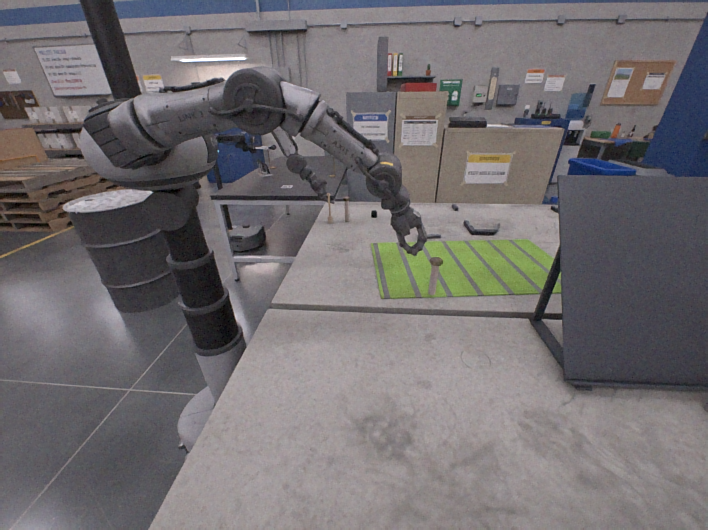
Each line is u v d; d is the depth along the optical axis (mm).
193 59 4438
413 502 313
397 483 330
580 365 433
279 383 451
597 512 302
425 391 436
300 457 355
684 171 2274
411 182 2479
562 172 4851
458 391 435
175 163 568
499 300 633
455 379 454
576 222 454
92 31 509
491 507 308
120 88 553
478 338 532
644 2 4003
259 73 376
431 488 325
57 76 5016
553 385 441
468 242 889
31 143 3864
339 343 525
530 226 1007
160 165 554
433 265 604
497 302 627
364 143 446
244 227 2877
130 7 4470
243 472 341
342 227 1015
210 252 773
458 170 2401
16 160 3704
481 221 1053
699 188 447
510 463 346
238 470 343
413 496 318
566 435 374
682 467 337
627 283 440
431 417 399
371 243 890
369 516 303
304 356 499
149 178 565
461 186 2464
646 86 4472
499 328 555
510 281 694
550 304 619
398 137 2310
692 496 312
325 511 307
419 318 583
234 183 2237
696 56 2190
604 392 429
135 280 1874
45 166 3649
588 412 402
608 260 445
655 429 378
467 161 2358
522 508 307
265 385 448
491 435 376
